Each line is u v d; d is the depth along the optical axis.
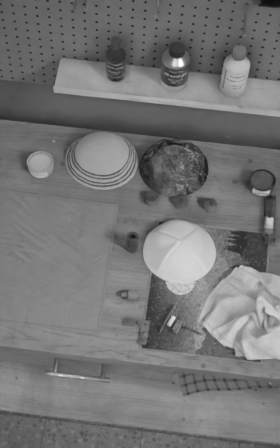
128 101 2.114
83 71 1.942
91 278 1.993
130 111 2.149
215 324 1.940
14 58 1.983
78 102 2.142
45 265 2.007
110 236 2.049
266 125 2.134
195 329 1.937
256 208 2.098
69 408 2.544
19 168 2.139
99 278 1.994
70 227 2.059
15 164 2.144
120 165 2.100
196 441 2.664
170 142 2.128
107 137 2.121
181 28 1.826
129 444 2.655
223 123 2.148
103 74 1.939
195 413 2.545
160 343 1.918
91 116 2.188
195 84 1.932
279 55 1.866
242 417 2.543
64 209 2.083
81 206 2.088
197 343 1.920
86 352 1.905
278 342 1.905
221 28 1.812
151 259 2.002
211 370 1.891
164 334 1.929
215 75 1.946
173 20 1.807
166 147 2.116
